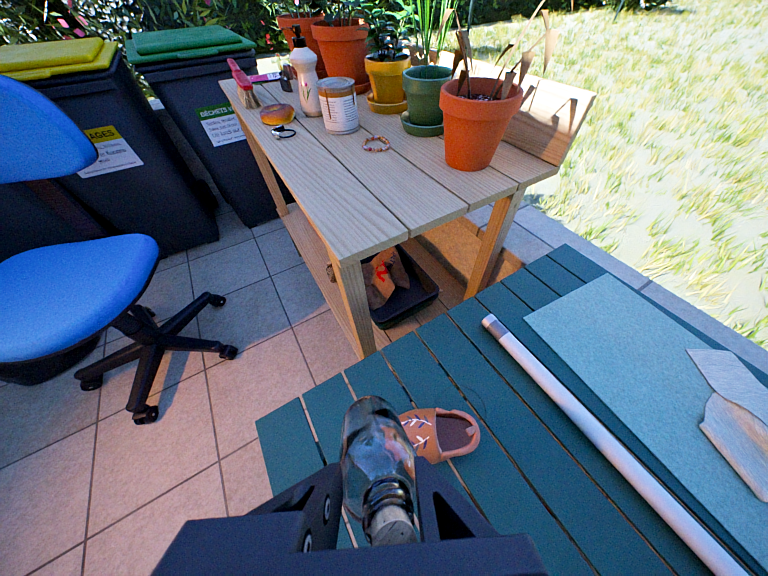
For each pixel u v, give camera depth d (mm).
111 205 1269
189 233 1548
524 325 440
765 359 528
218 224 1787
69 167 744
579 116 446
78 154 731
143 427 1006
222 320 1303
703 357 394
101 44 1147
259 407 1043
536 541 277
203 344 1095
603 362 395
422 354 411
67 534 819
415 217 423
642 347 409
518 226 804
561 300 467
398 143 594
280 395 1071
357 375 392
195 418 1022
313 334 1244
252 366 1150
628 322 437
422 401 367
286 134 637
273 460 327
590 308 456
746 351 540
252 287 1432
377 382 385
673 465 314
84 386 1060
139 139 1157
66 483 901
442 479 100
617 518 287
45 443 978
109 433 995
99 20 2114
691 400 359
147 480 902
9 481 907
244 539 62
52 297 752
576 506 294
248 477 901
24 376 1064
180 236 1534
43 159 715
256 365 1153
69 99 984
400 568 55
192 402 1060
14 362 697
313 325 1275
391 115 702
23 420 1030
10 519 844
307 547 66
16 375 1042
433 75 603
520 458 323
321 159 553
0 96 623
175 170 1326
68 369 1158
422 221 416
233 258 1577
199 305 1234
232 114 1281
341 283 485
